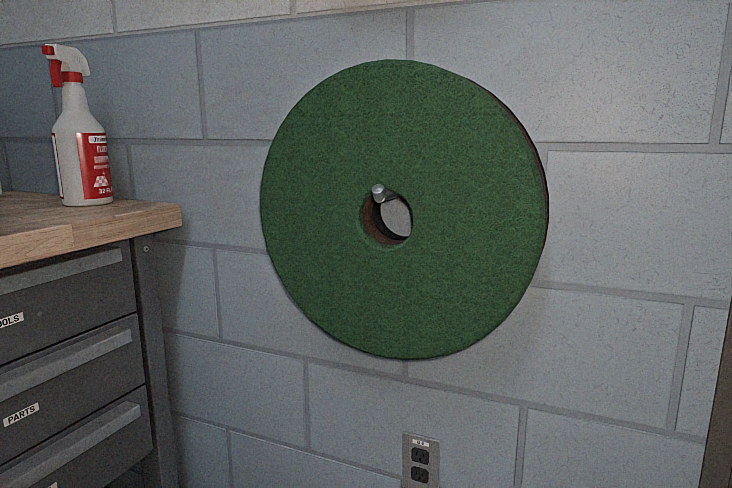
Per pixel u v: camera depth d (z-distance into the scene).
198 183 0.963
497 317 0.664
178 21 0.902
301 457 1.005
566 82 0.672
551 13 0.662
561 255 0.721
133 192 1.041
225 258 0.975
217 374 1.051
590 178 0.685
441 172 0.653
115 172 1.046
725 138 0.614
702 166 0.630
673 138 0.636
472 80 0.695
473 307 0.675
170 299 1.060
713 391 0.679
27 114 1.118
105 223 0.810
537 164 0.640
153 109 0.969
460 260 0.668
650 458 0.732
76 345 0.815
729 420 0.673
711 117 0.616
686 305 0.673
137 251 0.935
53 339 0.788
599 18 0.641
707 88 0.611
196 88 0.918
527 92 0.694
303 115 0.717
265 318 0.967
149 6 0.921
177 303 1.054
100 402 0.878
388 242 0.746
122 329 0.881
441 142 0.645
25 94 1.107
